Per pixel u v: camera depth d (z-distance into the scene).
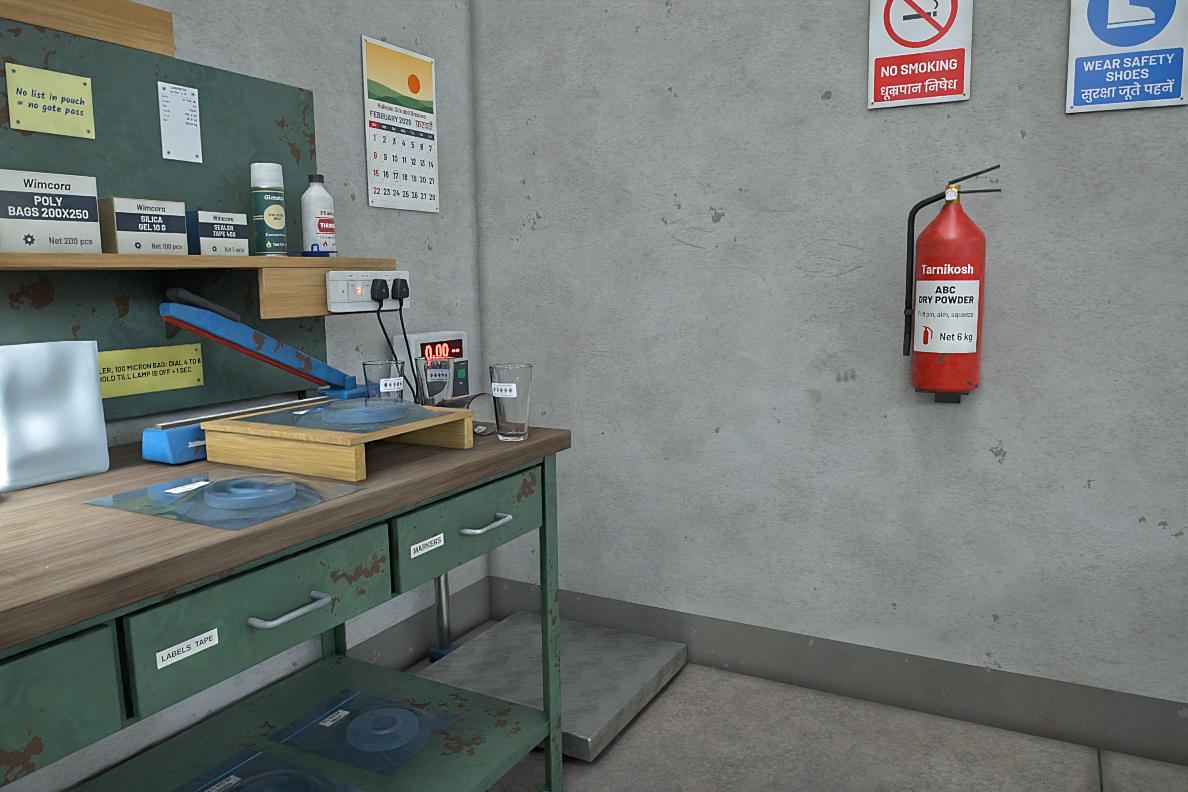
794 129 2.211
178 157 1.708
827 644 2.357
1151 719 1.992
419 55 2.424
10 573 0.930
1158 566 1.945
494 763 1.694
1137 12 1.813
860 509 2.264
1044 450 2.030
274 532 1.117
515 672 2.338
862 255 2.173
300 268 1.698
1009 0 1.935
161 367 1.705
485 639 2.557
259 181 1.760
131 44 1.606
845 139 2.153
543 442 1.707
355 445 1.345
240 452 1.476
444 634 2.549
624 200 2.471
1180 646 1.944
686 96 2.338
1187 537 1.910
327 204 1.887
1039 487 2.046
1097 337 1.944
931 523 2.180
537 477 1.734
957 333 1.927
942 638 2.205
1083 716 2.064
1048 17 1.903
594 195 2.515
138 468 1.466
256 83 1.867
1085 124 1.898
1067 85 1.896
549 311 2.643
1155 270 1.871
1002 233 2.011
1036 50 1.923
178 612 1.019
